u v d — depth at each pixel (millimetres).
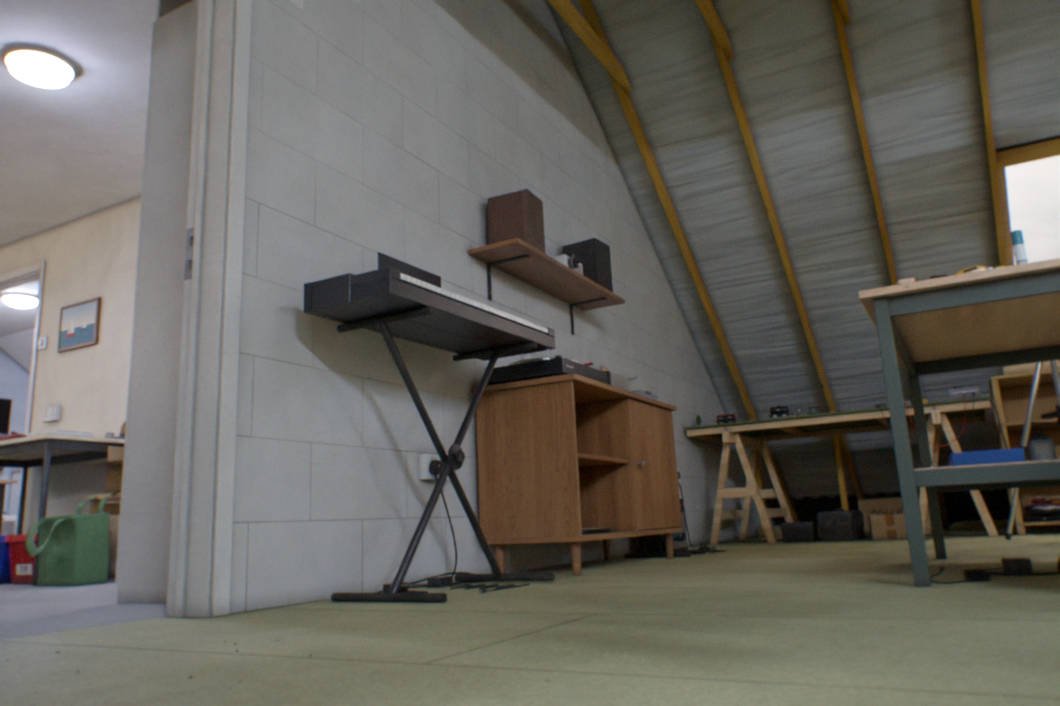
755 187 4890
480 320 2450
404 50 3063
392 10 3031
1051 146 4214
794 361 5827
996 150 4402
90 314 4988
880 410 4814
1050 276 1882
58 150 4340
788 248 5147
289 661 1204
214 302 2118
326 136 2585
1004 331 2524
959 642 1105
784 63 4307
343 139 2659
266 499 2147
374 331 2478
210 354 2090
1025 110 4170
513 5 3997
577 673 1006
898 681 876
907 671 927
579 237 4304
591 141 4673
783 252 5062
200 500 2013
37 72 3487
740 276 5399
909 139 4435
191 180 2259
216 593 1949
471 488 3027
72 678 1140
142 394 2632
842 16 3999
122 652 1385
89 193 4890
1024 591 1696
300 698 929
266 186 2317
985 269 1983
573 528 2812
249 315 2189
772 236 5112
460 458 2433
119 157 4450
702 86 4512
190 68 2814
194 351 2110
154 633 1648
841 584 2043
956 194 4596
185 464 2050
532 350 2879
